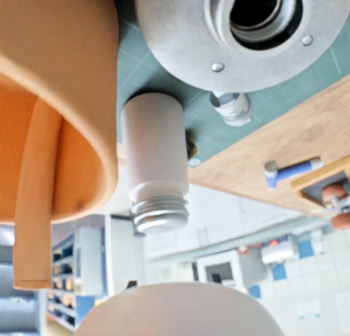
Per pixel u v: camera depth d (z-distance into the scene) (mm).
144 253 3379
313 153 325
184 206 144
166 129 155
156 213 132
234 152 289
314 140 286
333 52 145
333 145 308
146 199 135
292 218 1343
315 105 214
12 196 112
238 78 105
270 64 97
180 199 140
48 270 90
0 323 1587
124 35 123
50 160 111
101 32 67
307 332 1417
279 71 102
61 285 4402
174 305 52
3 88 126
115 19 97
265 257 1564
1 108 126
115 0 100
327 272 1463
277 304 1703
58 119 124
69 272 4671
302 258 1657
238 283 1566
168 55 88
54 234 4228
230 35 72
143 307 52
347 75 168
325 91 193
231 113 169
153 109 159
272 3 77
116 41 95
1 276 1843
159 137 150
